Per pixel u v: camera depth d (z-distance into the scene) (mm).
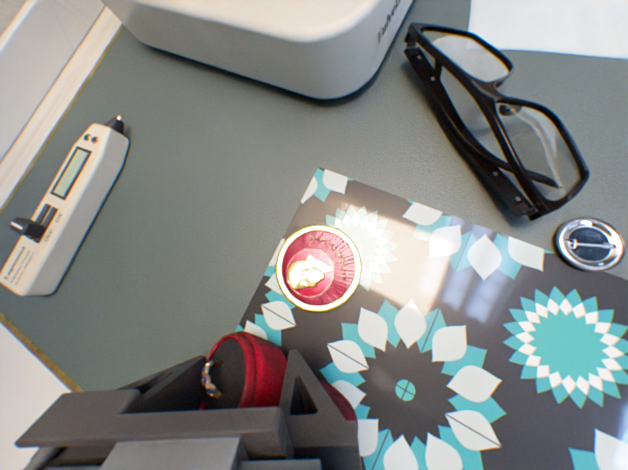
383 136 188
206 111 231
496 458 133
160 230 212
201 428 78
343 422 97
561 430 130
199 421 80
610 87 162
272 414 79
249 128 216
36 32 263
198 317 188
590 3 177
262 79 208
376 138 189
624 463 122
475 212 163
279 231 189
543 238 152
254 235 193
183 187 217
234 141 217
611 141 155
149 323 195
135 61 268
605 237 142
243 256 191
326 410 102
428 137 181
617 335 133
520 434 133
